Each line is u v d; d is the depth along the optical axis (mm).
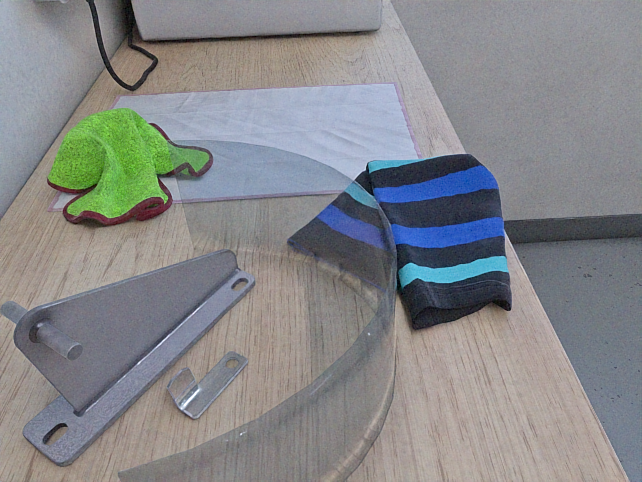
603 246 1792
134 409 334
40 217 494
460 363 354
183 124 626
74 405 320
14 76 538
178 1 794
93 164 502
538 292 1637
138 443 316
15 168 531
